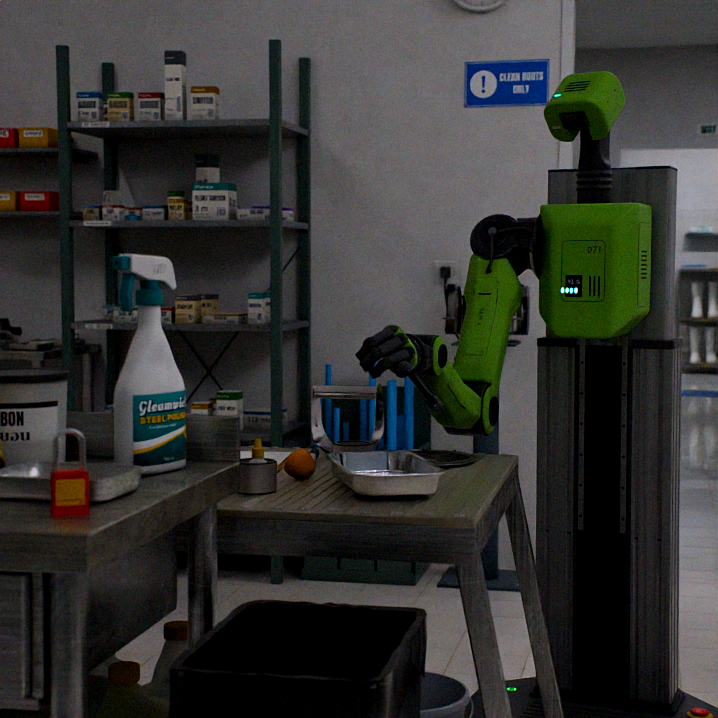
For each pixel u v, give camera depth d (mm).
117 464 1563
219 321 4748
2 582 1333
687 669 3761
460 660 3821
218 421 1772
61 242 4794
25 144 5032
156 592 1653
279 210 4619
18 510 1429
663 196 2569
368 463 2092
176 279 5176
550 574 2693
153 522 1472
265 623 1756
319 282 5058
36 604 1346
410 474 1869
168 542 1691
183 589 4645
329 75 4997
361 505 1844
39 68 5235
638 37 10656
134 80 5158
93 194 5224
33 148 5011
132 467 1557
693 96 11079
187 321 4757
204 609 1747
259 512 1813
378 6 4942
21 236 5298
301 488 1984
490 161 4894
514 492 2279
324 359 5074
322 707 1432
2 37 5257
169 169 5152
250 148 5080
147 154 5167
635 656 2645
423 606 4415
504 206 4894
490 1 4836
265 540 1814
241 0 5049
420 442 4983
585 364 2639
